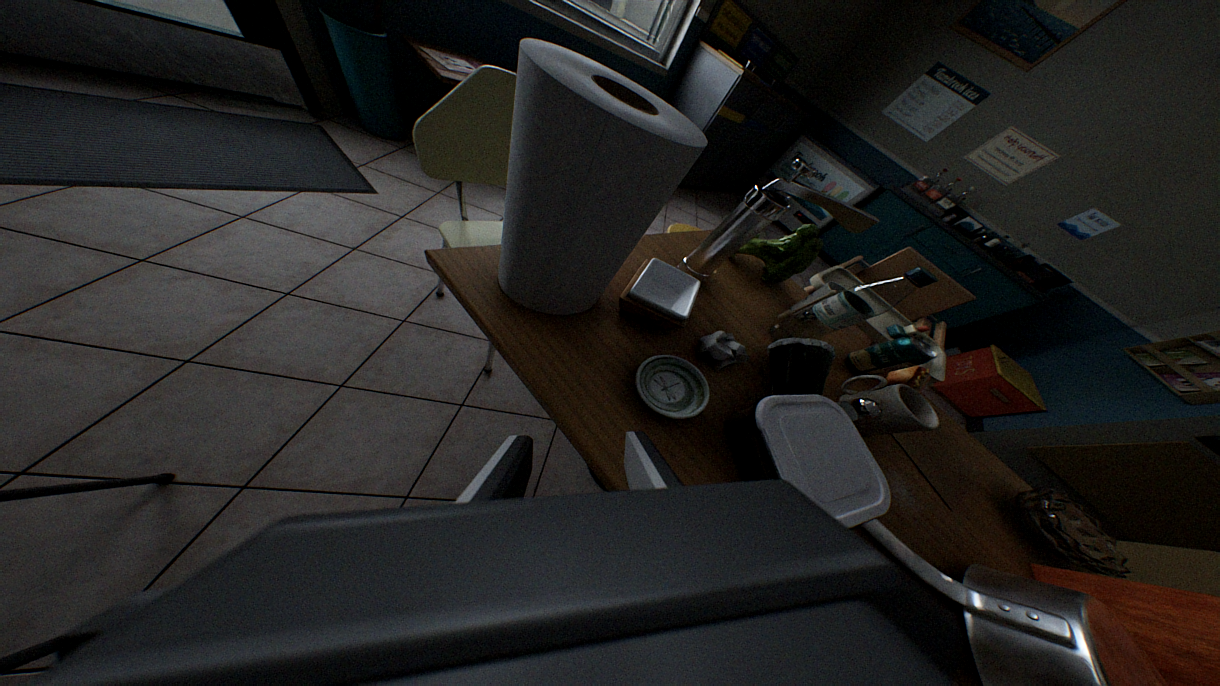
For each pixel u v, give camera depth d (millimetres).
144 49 988
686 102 2116
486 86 530
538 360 284
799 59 2490
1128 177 2092
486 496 65
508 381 958
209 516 559
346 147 1267
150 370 638
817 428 302
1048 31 2031
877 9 2406
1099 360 2214
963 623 311
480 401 885
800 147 2790
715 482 286
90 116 894
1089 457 1801
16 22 851
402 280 1011
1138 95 1938
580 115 143
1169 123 1914
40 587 454
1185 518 1637
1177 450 1566
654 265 401
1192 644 300
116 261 722
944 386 2319
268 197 985
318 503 627
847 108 2879
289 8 1051
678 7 1736
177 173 902
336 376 772
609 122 143
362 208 1116
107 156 847
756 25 1992
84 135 855
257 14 1032
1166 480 1631
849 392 455
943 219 2564
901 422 383
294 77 1207
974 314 2612
